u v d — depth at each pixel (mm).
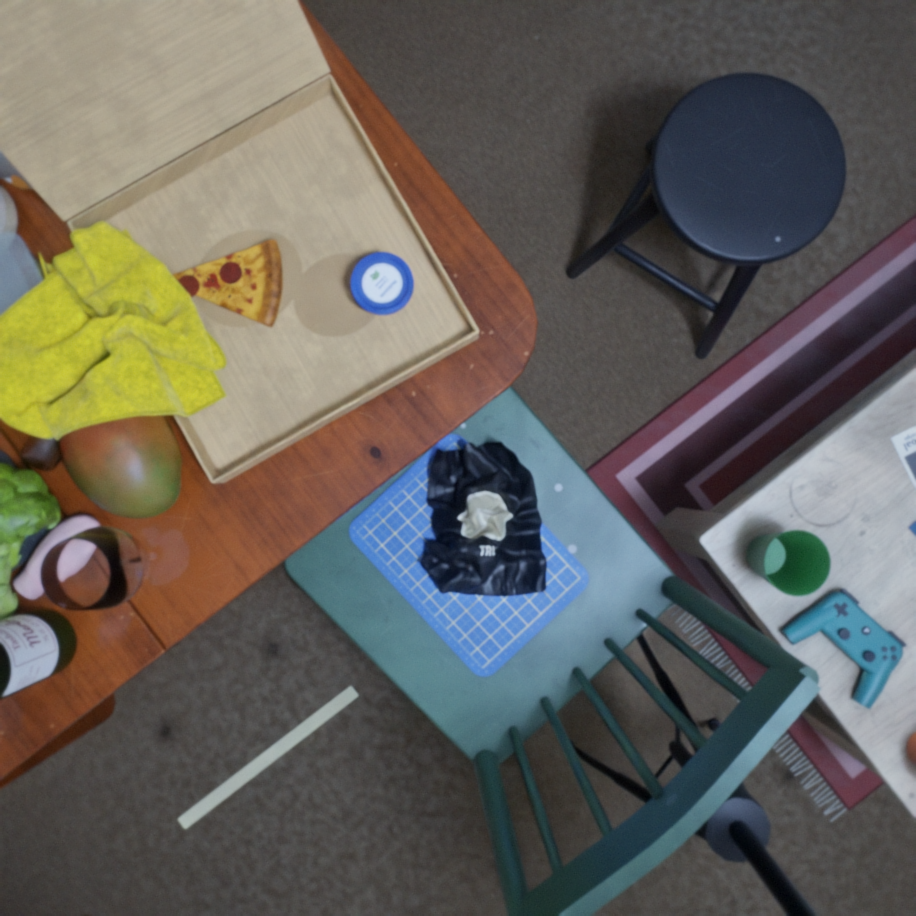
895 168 1667
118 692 1640
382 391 907
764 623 1206
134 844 1629
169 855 1628
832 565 1207
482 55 1680
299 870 1625
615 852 792
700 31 1679
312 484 913
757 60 1677
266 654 1640
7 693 780
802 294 1659
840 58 1676
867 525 1209
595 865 795
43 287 859
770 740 763
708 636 1633
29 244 924
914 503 1209
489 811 1015
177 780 1633
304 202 922
